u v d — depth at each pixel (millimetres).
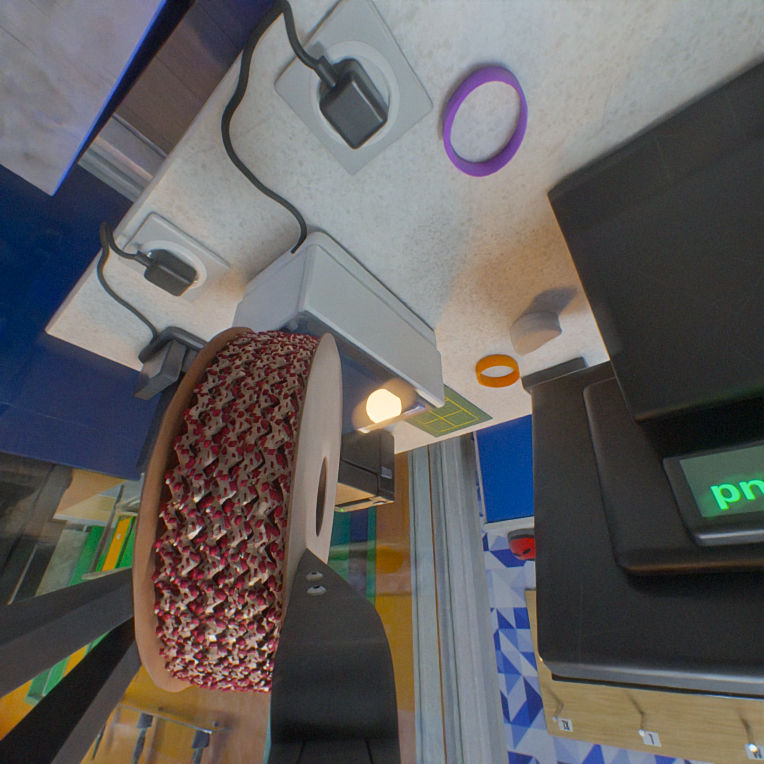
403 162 324
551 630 254
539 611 268
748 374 236
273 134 305
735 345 243
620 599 244
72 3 325
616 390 346
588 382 407
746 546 210
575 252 323
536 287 446
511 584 1819
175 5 724
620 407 329
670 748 1289
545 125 300
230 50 973
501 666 1707
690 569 224
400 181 338
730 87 269
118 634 104
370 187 343
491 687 1685
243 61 261
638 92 281
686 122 280
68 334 522
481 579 1920
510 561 1864
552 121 297
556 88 279
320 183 340
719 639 205
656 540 236
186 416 111
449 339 530
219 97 285
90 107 390
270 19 241
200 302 468
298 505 110
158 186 343
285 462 108
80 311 483
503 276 432
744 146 266
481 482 1786
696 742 1258
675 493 235
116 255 408
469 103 287
